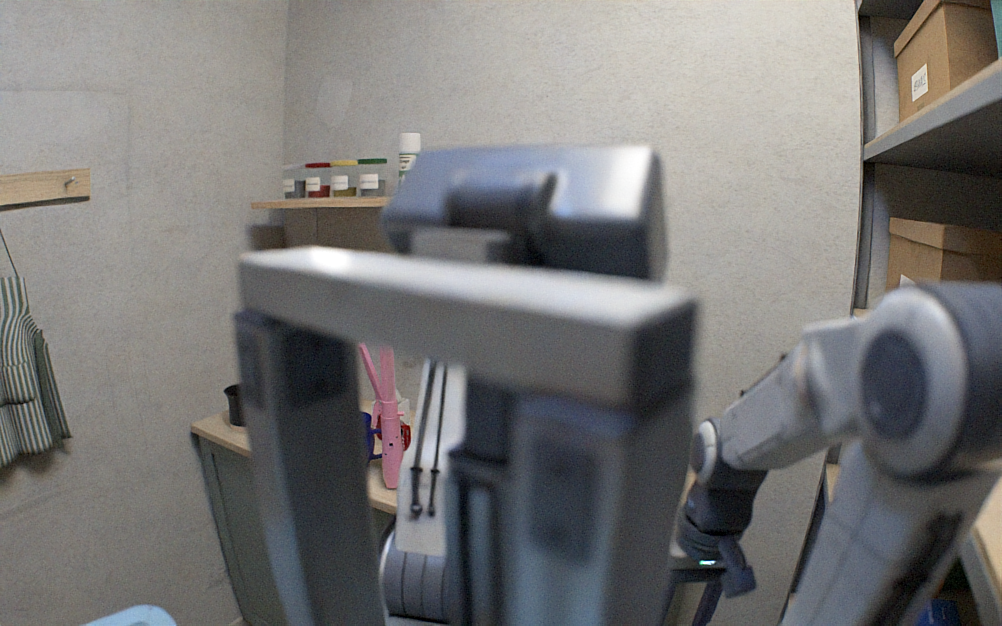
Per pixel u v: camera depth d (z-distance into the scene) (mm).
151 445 1353
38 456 1029
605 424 158
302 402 297
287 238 1757
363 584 350
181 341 1437
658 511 188
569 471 164
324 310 246
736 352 1202
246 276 291
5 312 908
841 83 987
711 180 1160
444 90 1406
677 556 504
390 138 1508
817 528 1159
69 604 1063
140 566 1297
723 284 1190
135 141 1221
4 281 902
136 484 1303
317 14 1551
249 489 1411
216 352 1555
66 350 1106
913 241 737
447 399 596
